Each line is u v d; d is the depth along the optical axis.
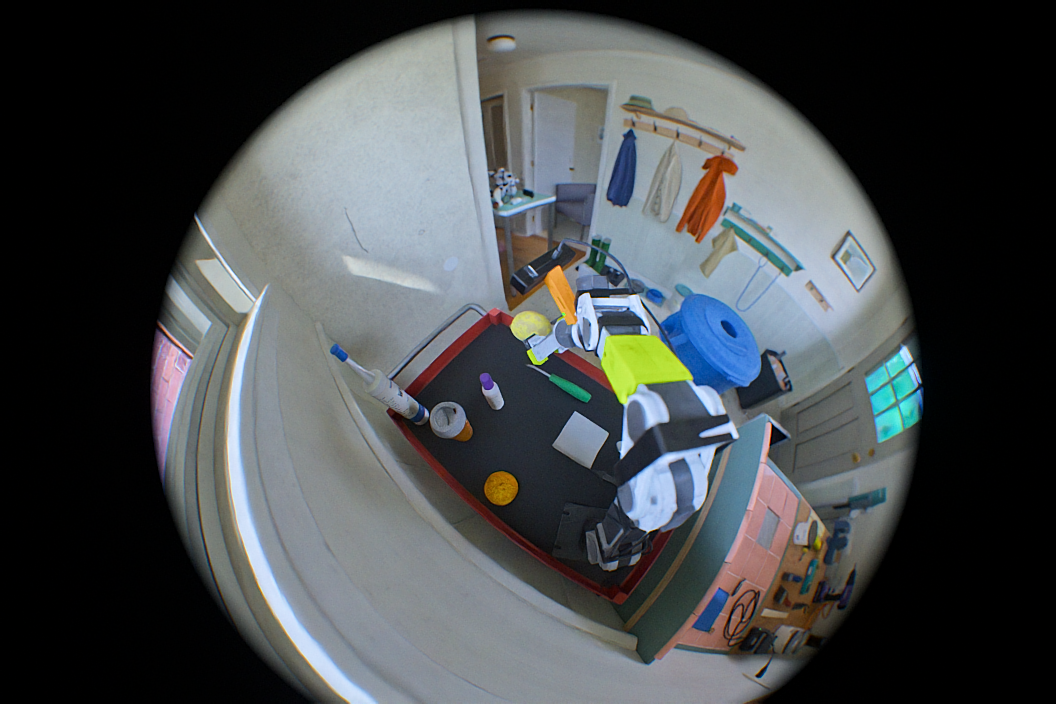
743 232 0.859
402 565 0.162
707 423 0.126
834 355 0.640
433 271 0.948
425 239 0.779
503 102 0.782
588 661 0.129
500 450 0.483
